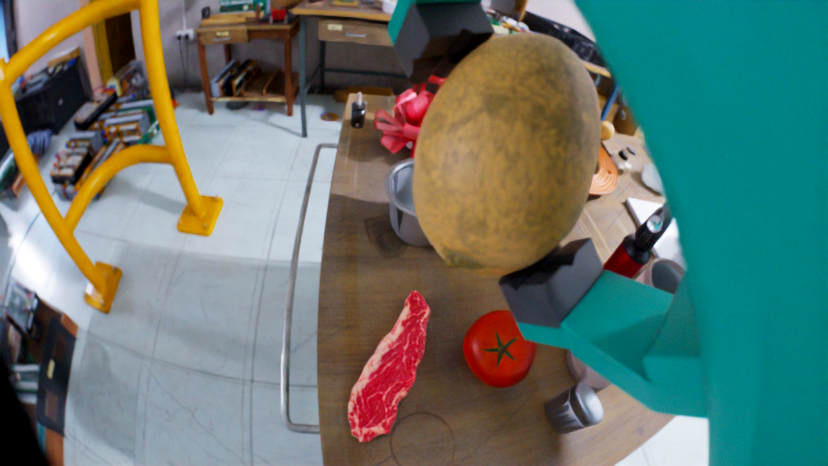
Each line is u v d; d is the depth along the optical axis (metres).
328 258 0.274
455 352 0.244
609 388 0.243
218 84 1.436
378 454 0.158
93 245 0.530
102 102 0.787
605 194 0.520
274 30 1.385
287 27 1.395
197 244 0.909
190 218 0.943
